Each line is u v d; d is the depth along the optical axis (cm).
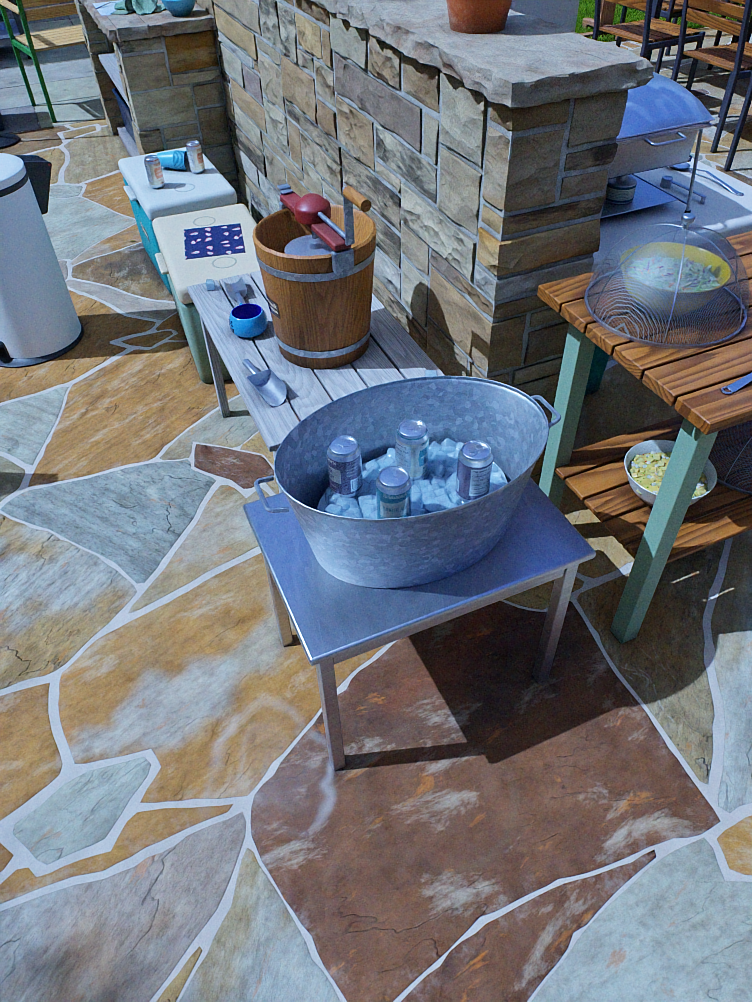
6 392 275.6
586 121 148.8
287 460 137.5
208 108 347.3
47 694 182.6
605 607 197.6
